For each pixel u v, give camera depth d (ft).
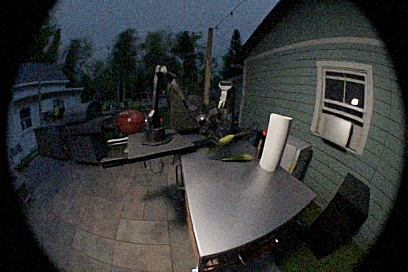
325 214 1.589
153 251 2.028
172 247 2.318
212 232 0.795
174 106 5.733
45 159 2.827
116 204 3.267
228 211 1.031
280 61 5.547
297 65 4.409
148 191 4.447
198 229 0.819
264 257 1.886
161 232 2.760
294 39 3.914
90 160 4.645
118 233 2.168
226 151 2.392
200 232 0.790
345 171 2.204
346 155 2.265
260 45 6.930
